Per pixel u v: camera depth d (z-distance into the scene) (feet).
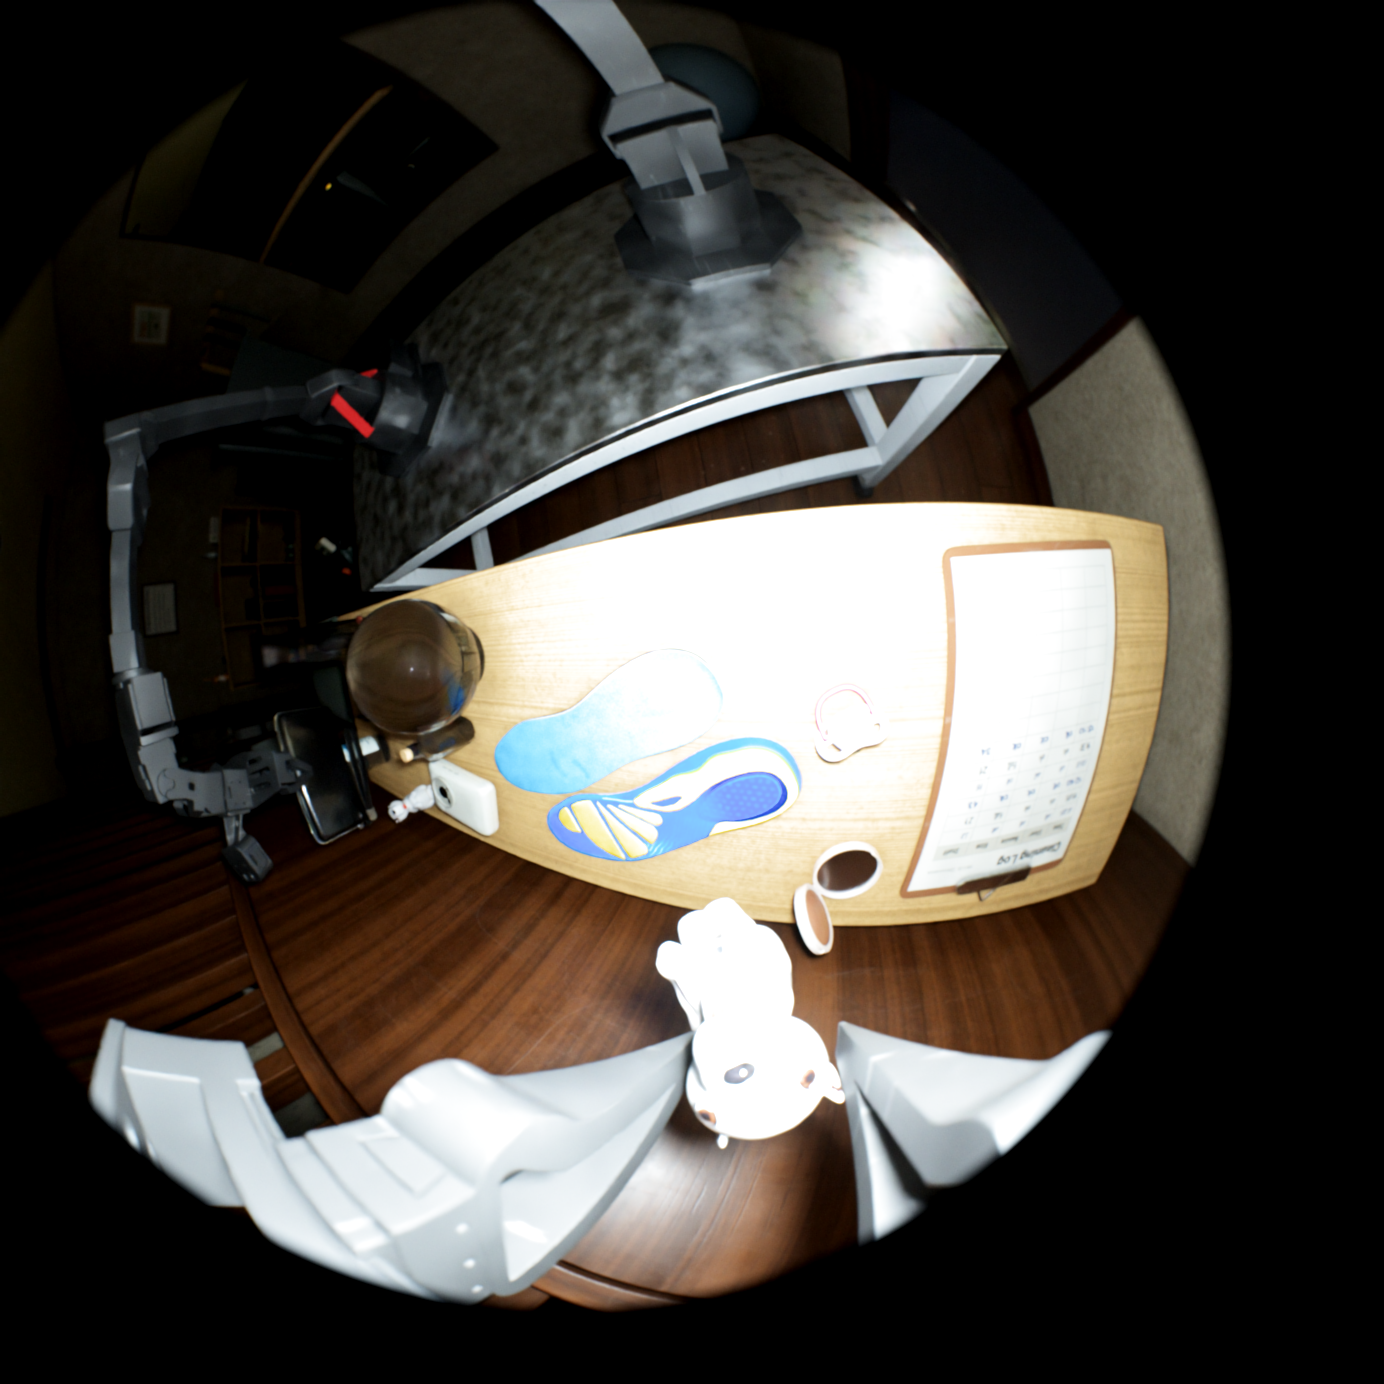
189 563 5.280
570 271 0.797
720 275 0.552
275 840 1.468
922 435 0.767
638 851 0.961
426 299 3.504
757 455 2.028
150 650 4.339
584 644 0.992
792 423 1.821
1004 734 0.363
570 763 1.068
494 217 2.548
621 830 0.983
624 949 0.915
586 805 1.044
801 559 0.645
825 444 1.730
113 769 2.938
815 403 1.678
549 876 1.375
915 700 0.527
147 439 0.371
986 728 0.399
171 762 0.483
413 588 2.149
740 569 0.728
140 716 0.384
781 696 0.717
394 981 0.735
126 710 0.366
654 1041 0.529
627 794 0.950
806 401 1.711
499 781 1.309
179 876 0.859
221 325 2.229
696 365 0.700
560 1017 0.651
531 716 1.150
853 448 1.619
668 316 0.692
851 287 0.372
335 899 1.104
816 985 0.542
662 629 0.858
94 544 2.502
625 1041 0.544
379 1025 0.537
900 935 0.545
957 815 0.439
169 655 4.859
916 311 0.288
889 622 0.549
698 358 0.691
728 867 0.837
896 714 0.557
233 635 6.610
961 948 0.330
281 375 2.472
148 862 0.868
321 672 3.461
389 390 1.081
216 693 6.094
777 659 0.712
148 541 4.041
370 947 0.872
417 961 0.849
